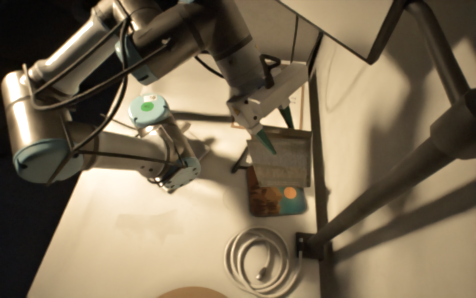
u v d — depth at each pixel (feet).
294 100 2.897
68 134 1.158
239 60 1.119
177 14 1.013
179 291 1.818
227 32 1.065
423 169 0.791
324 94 2.804
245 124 1.265
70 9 7.527
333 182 2.268
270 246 2.108
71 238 2.093
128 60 1.003
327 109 2.642
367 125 1.694
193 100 2.680
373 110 1.627
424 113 1.140
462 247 0.885
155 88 2.794
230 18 1.054
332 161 2.343
